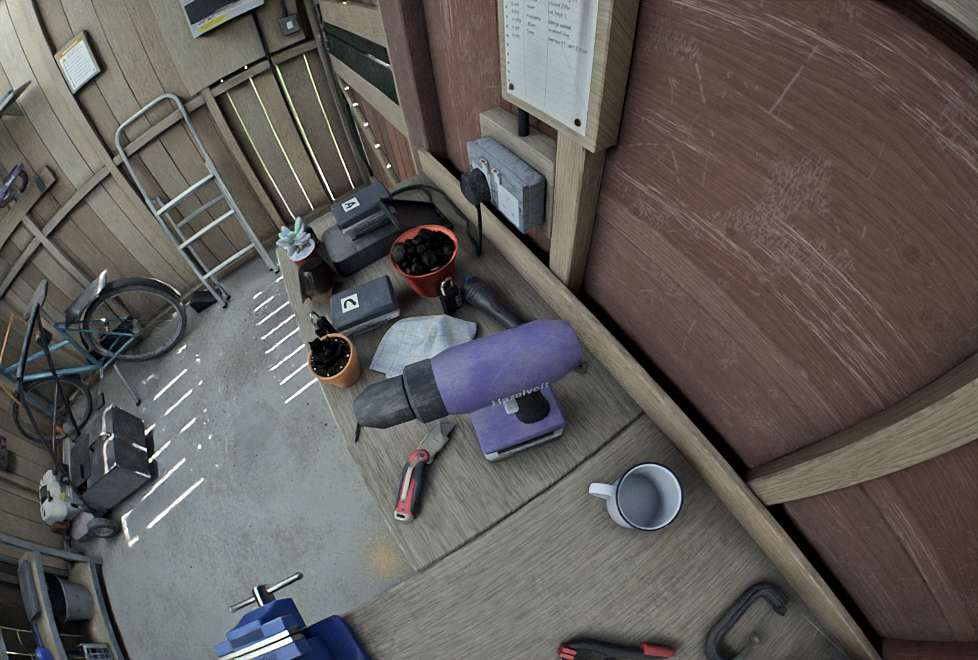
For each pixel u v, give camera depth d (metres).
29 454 0.809
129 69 0.738
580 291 0.638
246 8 0.886
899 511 0.238
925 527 0.205
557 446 0.524
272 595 0.354
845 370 0.264
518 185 0.457
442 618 0.395
